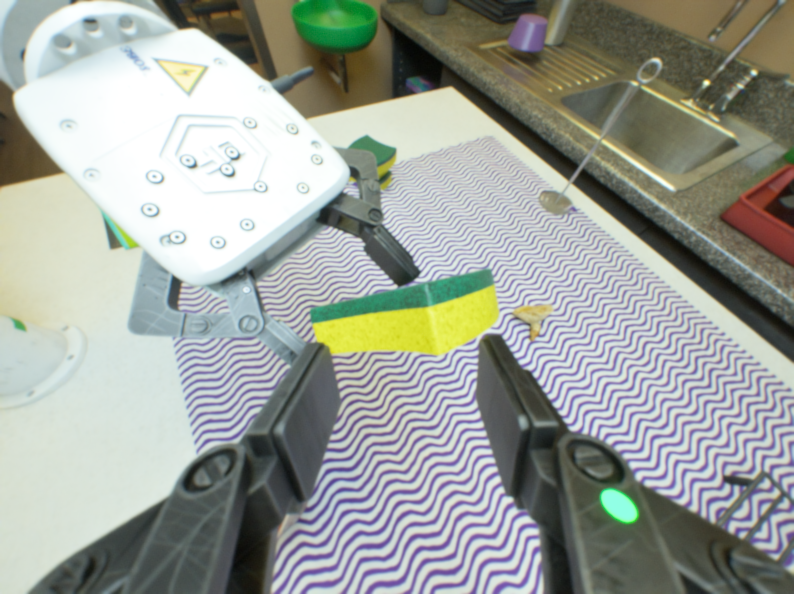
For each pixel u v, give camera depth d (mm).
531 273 496
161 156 106
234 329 125
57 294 418
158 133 106
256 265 149
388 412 365
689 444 369
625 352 431
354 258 487
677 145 820
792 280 483
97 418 341
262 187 118
